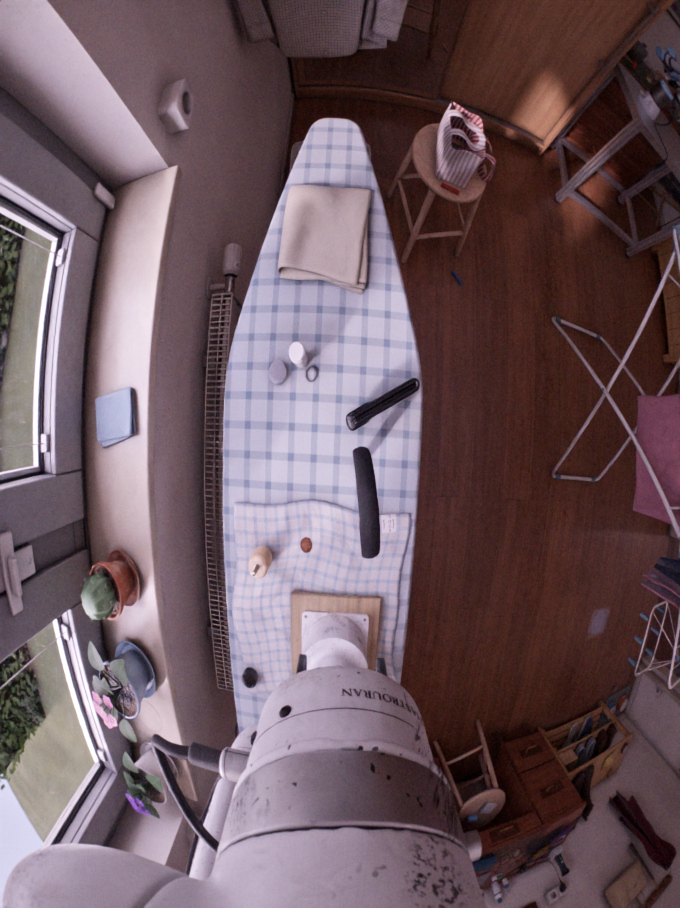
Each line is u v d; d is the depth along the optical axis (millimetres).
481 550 1473
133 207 404
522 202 1301
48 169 210
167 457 553
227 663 723
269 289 515
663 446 723
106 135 270
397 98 1206
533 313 1364
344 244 498
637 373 1389
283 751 70
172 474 577
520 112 1052
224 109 548
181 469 617
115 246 410
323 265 501
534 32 555
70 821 251
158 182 401
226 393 533
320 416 537
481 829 1245
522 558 1482
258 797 58
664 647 1618
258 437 539
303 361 488
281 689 114
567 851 879
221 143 585
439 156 823
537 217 1308
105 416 428
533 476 1442
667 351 1369
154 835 398
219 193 641
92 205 341
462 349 1383
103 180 363
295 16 439
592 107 814
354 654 485
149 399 442
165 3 190
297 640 561
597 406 1045
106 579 388
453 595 1493
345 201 492
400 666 585
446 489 1443
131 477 449
